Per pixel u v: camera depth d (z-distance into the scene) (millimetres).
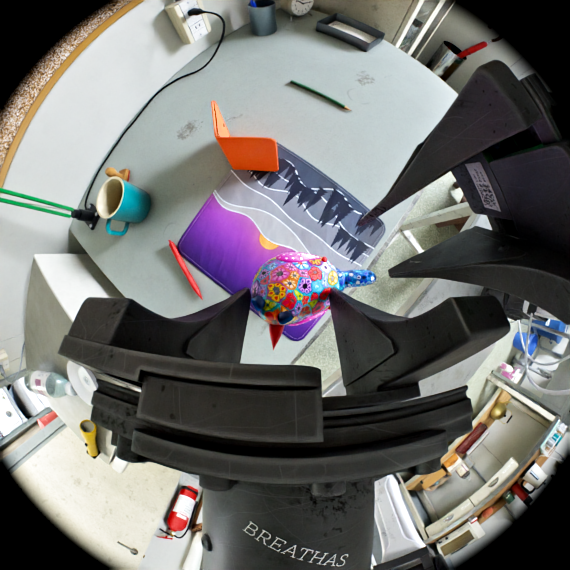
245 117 332
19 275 248
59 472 383
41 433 479
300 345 382
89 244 366
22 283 265
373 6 193
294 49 301
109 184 273
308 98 324
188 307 378
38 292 260
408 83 305
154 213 357
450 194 1007
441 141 50
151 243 364
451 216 505
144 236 363
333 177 345
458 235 104
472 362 378
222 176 348
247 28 286
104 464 681
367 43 263
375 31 255
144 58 211
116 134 327
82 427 260
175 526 608
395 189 87
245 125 334
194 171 347
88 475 528
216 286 372
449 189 1003
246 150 271
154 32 163
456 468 926
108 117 269
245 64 310
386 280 1082
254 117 332
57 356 276
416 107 315
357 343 91
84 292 339
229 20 246
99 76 165
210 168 346
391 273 129
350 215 352
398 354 55
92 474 555
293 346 383
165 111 327
